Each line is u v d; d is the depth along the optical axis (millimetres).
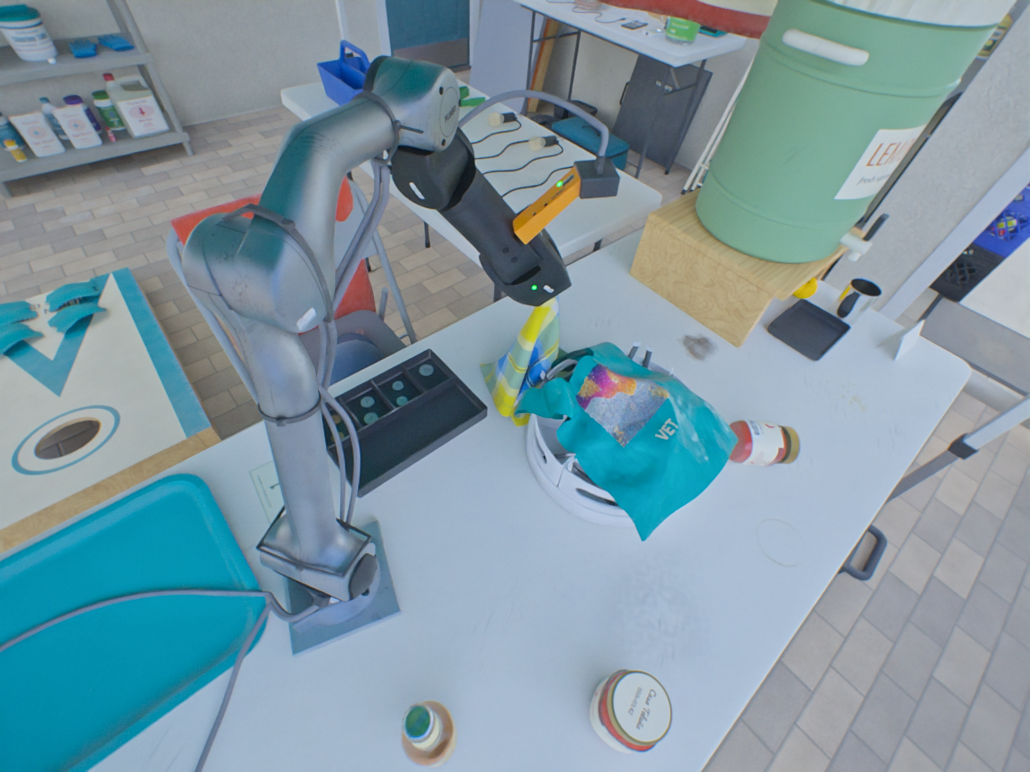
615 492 629
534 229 536
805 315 1049
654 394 707
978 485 1688
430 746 396
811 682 1255
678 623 629
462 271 2230
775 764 1139
